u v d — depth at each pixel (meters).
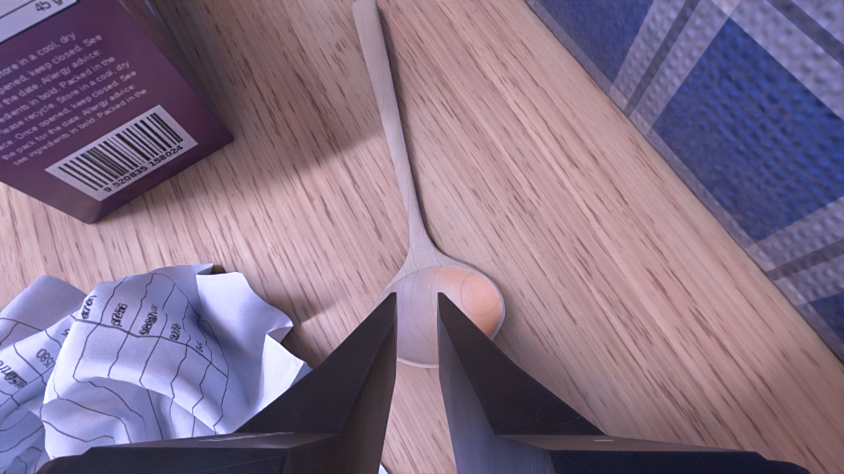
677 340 0.157
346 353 0.093
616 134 0.185
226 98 0.211
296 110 0.205
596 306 0.164
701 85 0.142
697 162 0.160
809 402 0.147
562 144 0.186
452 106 0.197
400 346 0.155
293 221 0.187
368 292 0.174
